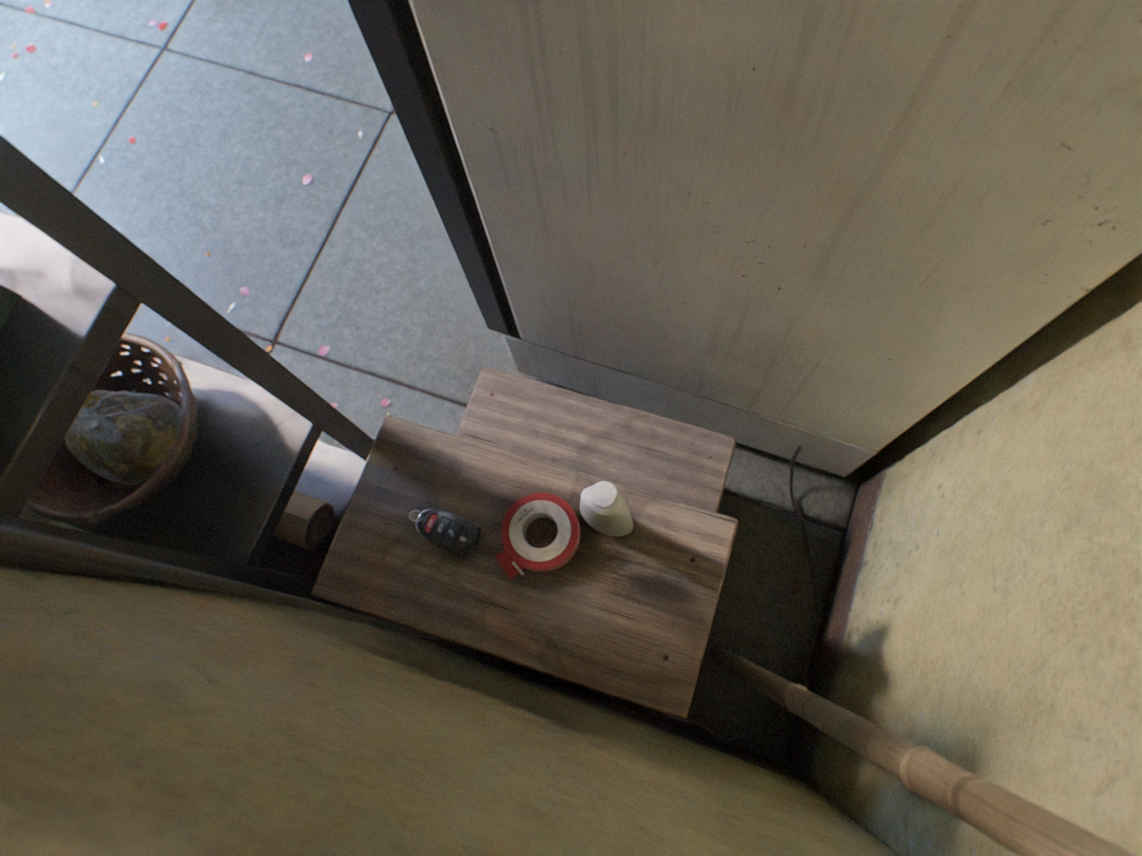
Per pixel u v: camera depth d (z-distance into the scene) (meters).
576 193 0.664
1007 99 0.420
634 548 0.699
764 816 0.582
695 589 0.686
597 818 0.383
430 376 1.280
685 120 0.527
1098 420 0.548
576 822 0.360
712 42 0.454
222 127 1.450
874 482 1.109
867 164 0.506
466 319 1.309
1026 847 0.315
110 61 1.508
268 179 1.411
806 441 1.069
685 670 0.666
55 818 0.185
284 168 1.416
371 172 1.406
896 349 0.730
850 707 0.884
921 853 0.597
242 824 0.220
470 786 0.355
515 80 0.549
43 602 0.413
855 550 1.090
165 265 1.365
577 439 0.978
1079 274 0.537
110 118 1.467
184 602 0.591
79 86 1.493
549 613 0.685
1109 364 0.558
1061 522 0.552
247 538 0.760
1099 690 0.447
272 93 1.469
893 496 0.991
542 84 0.543
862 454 1.040
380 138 1.428
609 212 0.675
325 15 1.520
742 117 0.505
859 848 0.595
